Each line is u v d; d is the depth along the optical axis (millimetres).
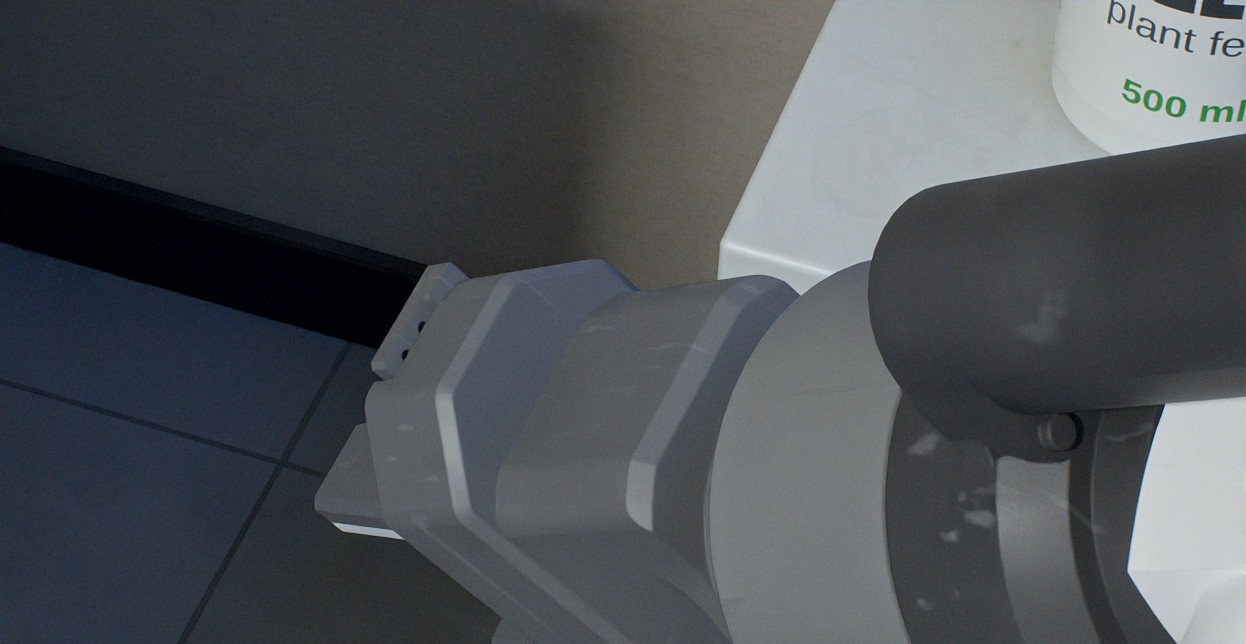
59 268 1886
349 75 1730
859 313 542
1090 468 498
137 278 1878
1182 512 472
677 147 1689
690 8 1622
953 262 482
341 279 1822
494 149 1732
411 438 595
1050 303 467
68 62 1792
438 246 1797
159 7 1741
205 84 1769
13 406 1819
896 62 967
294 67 1739
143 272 1872
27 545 1758
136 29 1758
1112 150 940
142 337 1855
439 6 1675
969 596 503
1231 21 894
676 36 1637
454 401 588
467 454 589
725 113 1662
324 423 1819
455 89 1712
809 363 541
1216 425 479
